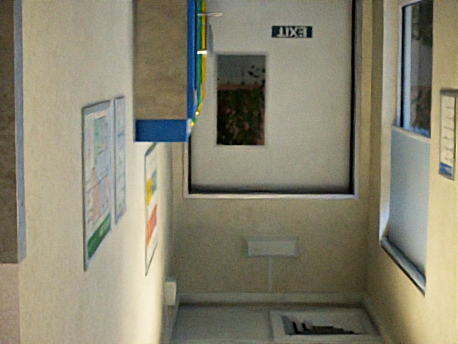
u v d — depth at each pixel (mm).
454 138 3471
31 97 1388
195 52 3512
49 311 1539
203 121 5592
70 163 1759
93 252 2048
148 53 3021
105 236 2251
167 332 4723
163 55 3022
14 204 1287
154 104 3041
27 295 1361
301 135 5608
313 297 5572
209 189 5641
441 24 3686
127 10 2804
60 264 1649
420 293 4078
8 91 1268
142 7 3003
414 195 4457
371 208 5446
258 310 5538
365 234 5566
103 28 2236
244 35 5533
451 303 3518
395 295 4670
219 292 5575
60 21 1632
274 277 5591
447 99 3584
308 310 5539
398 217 4852
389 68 5052
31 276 1392
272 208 5541
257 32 5532
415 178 4433
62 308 1667
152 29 3012
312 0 5513
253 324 5234
